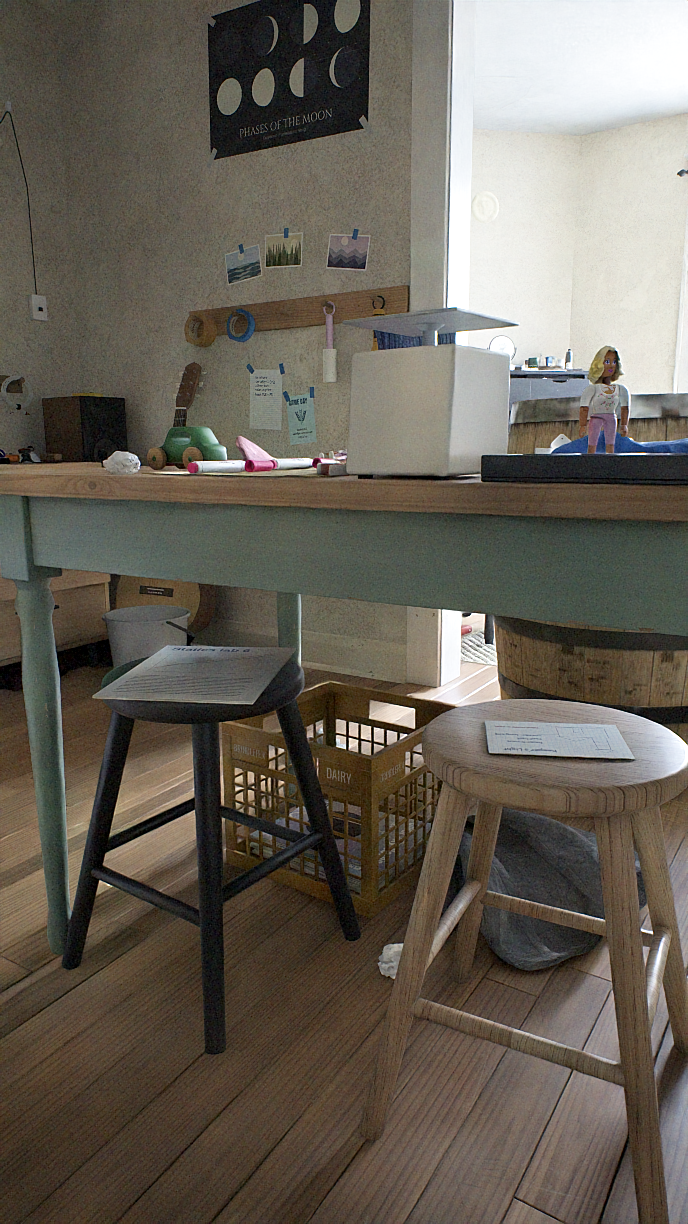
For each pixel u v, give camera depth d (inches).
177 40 110.09
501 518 30.23
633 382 214.15
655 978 36.09
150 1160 36.10
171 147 113.60
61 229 125.17
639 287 209.61
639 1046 31.70
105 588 114.45
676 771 32.65
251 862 59.69
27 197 119.88
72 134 122.84
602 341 216.52
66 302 127.13
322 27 98.66
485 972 48.49
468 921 45.48
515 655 82.54
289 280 107.15
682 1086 40.00
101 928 53.31
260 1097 39.42
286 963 49.45
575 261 216.77
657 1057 41.89
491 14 151.55
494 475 29.29
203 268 114.22
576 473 27.58
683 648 73.86
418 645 105.25
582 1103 38.97
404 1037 36.41
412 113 93.84
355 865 57.38
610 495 26.30
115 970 48.98
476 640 129.27
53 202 123.58
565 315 219.40
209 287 114.23
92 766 80.03
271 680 45.48
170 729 90.22
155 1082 40.43
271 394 111.70
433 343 32.45
